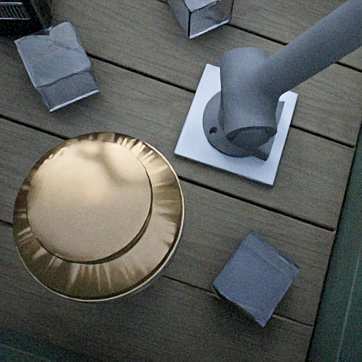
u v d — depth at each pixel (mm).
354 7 479
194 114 746
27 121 714
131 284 474
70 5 792
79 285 464
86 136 519
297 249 704
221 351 642
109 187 439
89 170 442
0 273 638
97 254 426
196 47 798
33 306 630
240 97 618
